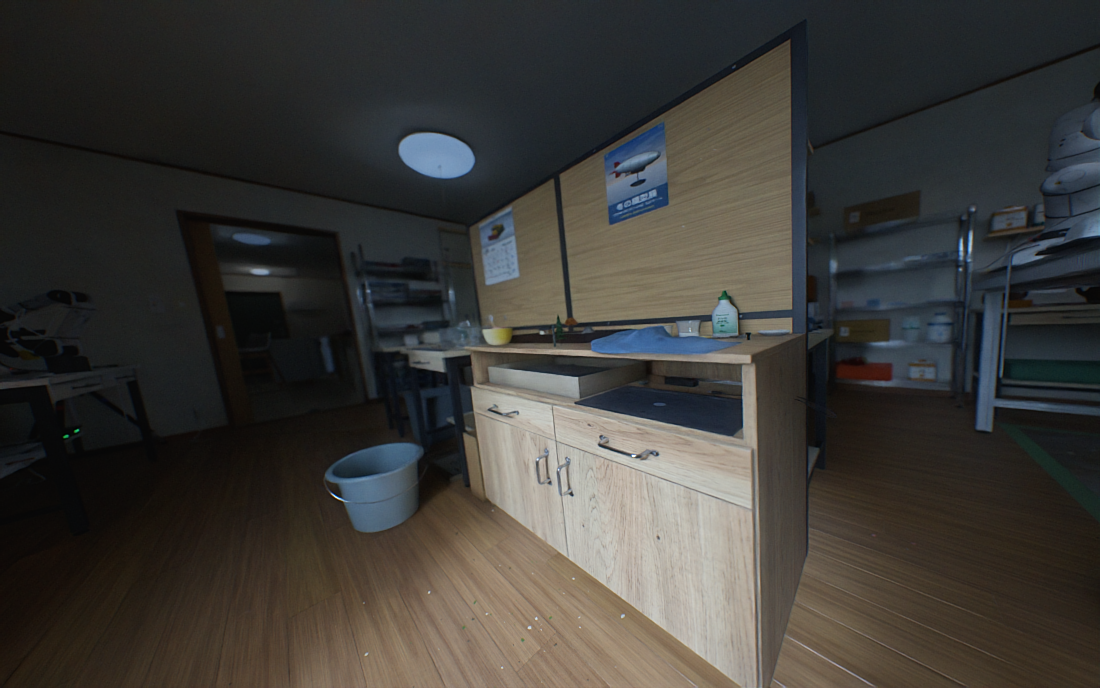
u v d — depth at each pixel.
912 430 1.471
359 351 2.693
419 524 0.975
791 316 0.701
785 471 0.554
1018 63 1.537
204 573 0.820
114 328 1.830
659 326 0.640
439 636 0.613
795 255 0.680
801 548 0.700
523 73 1.418
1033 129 1.599
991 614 0.591
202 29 1.135
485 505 1.058
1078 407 1.207
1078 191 0.929
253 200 2.225
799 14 1.214
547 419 0.717
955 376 1.892
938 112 1.803
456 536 0.908
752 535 0.421
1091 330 1.571
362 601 0.704
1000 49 1.444
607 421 0.581
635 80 1.499
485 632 0.615
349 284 2.640
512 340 1.013
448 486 1.203
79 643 0.644
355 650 0.595
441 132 1.803
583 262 1.128
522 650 0.577
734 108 0.719
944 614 0.597
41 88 1.344
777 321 0.724
